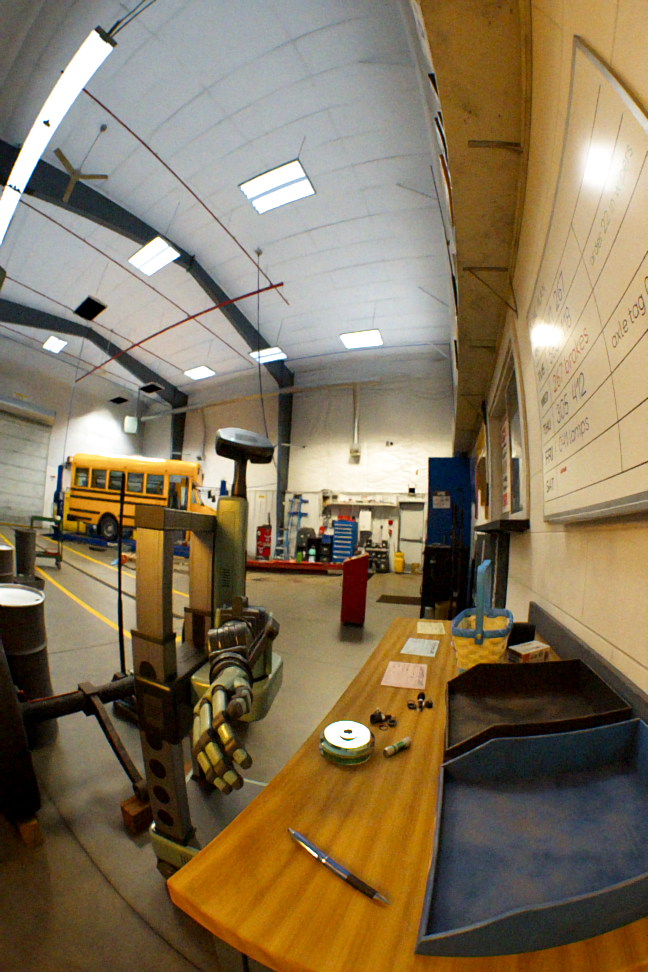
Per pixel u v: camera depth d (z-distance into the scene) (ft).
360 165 17.295
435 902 0.501
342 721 1.702
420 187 18.259
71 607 11.443
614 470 1.457
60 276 23.587
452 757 1.203
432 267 25.569
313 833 0.863
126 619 12.145
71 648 7.856
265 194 15.611
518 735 1.083
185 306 34.182
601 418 1.625
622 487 1.344
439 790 0.964
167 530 2.707
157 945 1.322
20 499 35.377
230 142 14.984
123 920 1.436
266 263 28.141
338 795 1.079
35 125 4.289
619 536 1.426
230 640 1.578
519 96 1.408
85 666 7.161
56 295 26.320
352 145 15.576
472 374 7.564
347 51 8.863
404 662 2.616
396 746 1.366
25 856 1.392
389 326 35.053
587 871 0.340
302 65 9.875
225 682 1.092
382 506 39.874
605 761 0.747
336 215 22.273
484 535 9.218
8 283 20.245
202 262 27.773
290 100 12.204
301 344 40.899
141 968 0.968
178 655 3.138
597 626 1.617
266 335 39.500
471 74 1.428
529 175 2.102
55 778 3.009
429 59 1.518
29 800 1.835
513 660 2.207
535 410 3.631
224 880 0.606
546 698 1.546
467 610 2.602
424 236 22.557
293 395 47.272
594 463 1.791
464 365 7.212
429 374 39.197
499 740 1.024
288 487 46.373
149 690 2.445
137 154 13.884
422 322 33.199
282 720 7.031
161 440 59.003
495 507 7.816
